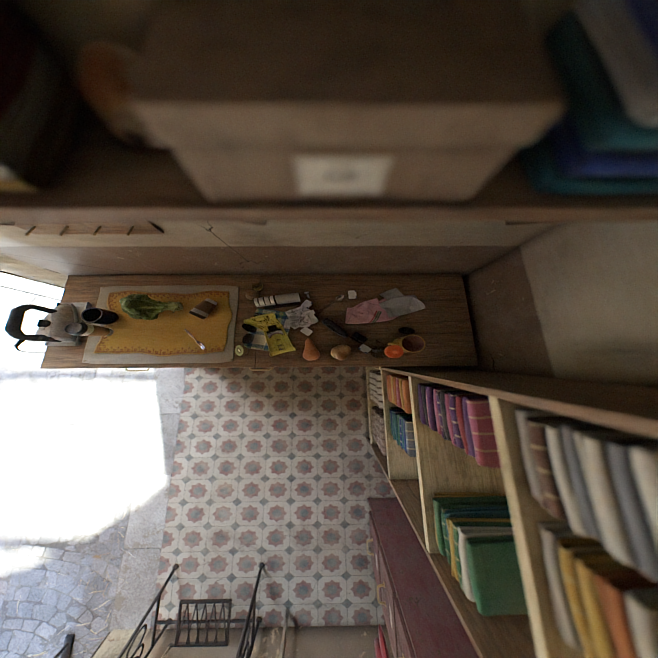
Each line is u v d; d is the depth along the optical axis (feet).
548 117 0.439
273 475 4.546
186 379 5.013
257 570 4.149
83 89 0.605
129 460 4.597
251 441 4.702
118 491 4.454
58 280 2.897
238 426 4.774
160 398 4.908
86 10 0.638
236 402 4.897
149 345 2.425
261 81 0.429
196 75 0.432
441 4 0.497
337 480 4.532
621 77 0.514
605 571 0.816
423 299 2.630
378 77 0.435
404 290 2.657
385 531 3.604
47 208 0.682
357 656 3.553
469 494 2.049
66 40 0.699
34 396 4.897
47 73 0.684
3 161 0.589
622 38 0.524
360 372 5.083
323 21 0.478
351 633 3.847
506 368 2.202
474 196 0.705
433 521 2.015
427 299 2.630
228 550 4.223
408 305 2.553
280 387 4.986
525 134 0.473
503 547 1.507
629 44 0.498
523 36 0.471
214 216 0.723
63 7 0.633
